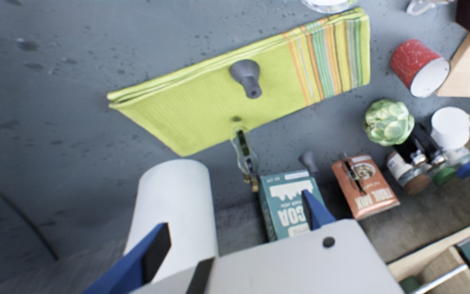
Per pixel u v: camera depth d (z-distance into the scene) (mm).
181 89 365
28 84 325
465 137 718
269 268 112
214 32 349
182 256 363
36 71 319
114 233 523
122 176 442
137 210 416
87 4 292
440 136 718
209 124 428
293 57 409
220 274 111
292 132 545
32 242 469
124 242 534
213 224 432
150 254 158
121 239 537
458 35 567
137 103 347
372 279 103
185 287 108
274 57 394
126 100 343
